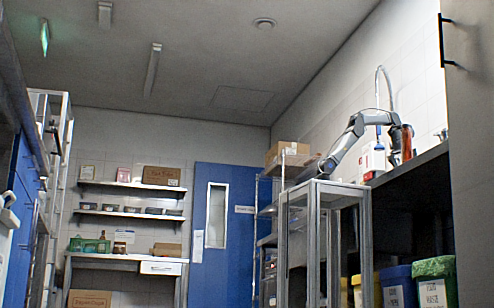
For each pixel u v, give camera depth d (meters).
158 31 4.991
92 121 6.711
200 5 4.572
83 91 6.312
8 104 1.768
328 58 5.370
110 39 5.158
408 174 2.541
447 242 3.251
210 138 6.989
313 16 4.673
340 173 4.870
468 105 1.685
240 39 5.079
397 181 2.660
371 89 4.434
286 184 7.061
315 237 2.535
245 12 4.649
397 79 4.033
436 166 2.410
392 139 3.048
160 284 6.411
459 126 1.718
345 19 4.701
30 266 3.210
